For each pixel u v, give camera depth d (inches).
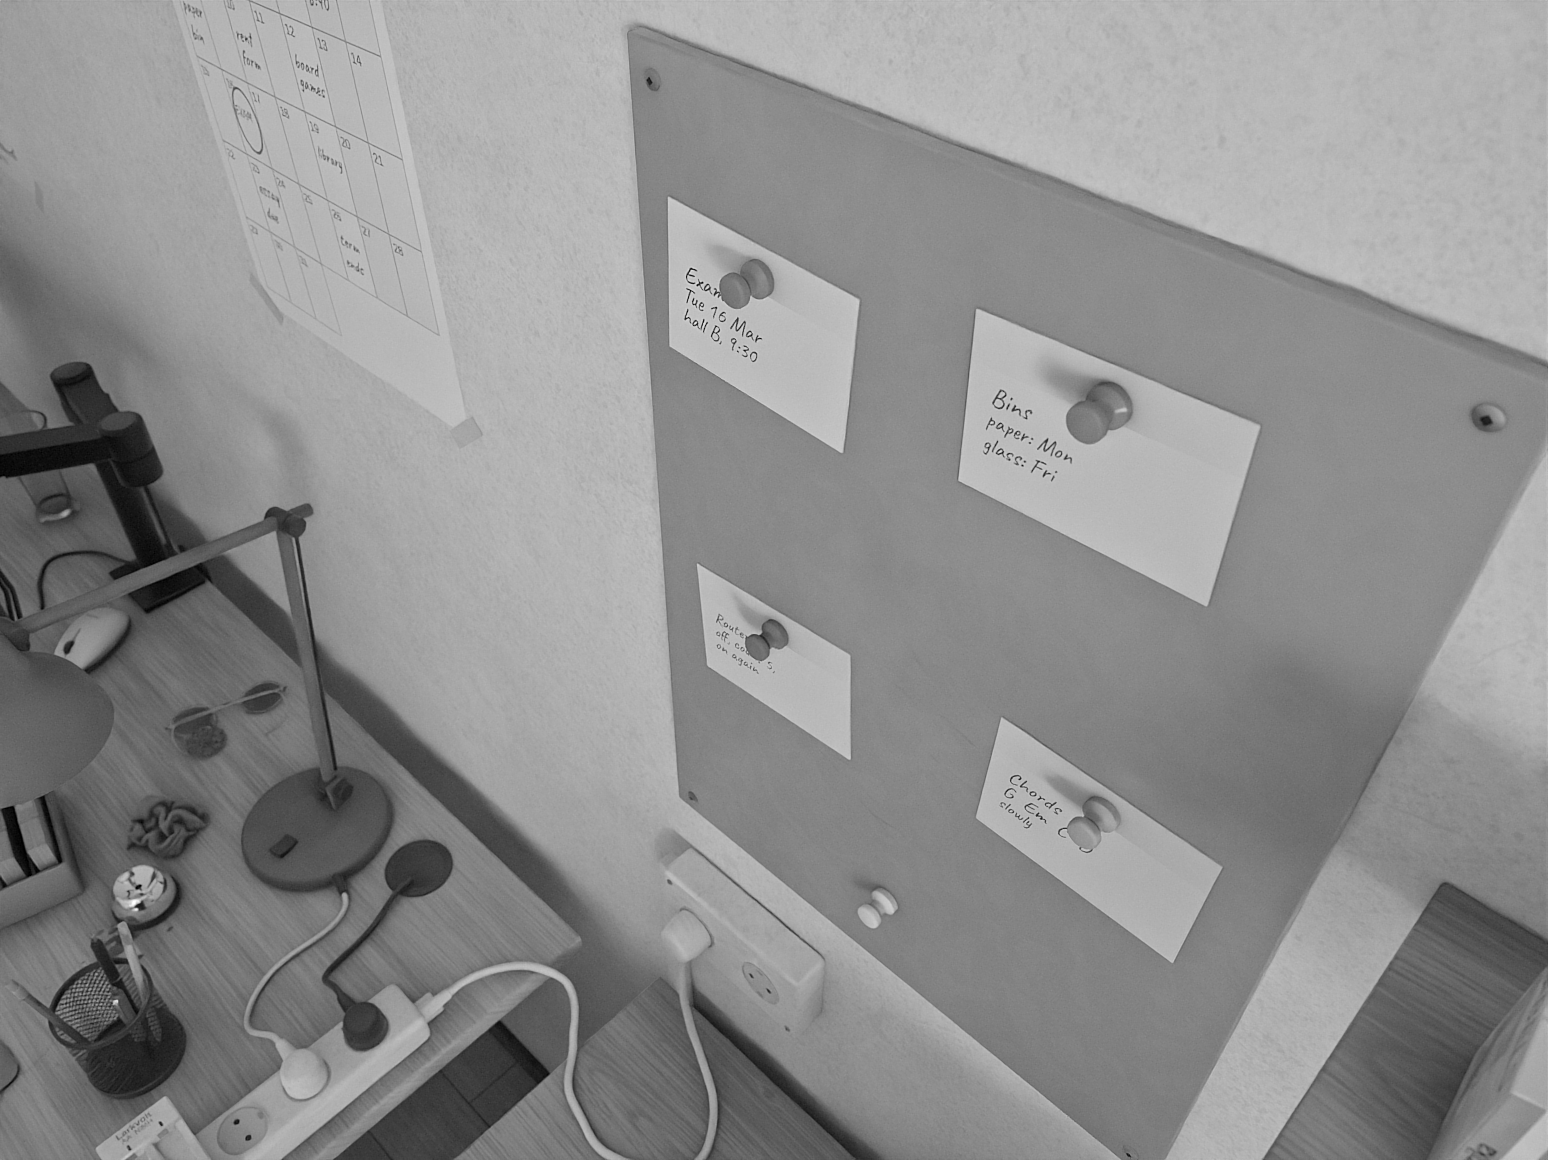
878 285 21.36
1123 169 17.54
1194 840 22.71
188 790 52.75
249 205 39.84
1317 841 20.61
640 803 41.76
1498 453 15.34
